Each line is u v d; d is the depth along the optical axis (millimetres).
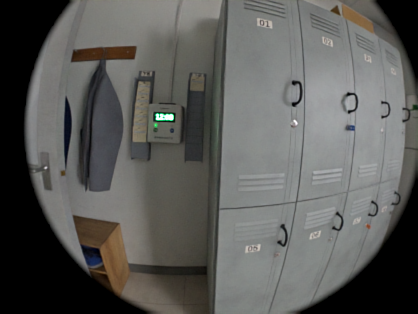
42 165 361
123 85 820
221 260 463
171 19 854
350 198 553
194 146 846
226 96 454
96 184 672
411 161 857
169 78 865
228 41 451
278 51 479
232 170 461
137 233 844
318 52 507
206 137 907
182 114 798
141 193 849
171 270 877
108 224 770
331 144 522
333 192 532
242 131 464
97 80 703
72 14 371
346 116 534
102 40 784
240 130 463
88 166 690
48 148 372
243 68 461
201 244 914
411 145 871
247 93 464
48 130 372
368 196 579
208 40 895
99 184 686
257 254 485
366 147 561
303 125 504
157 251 866
